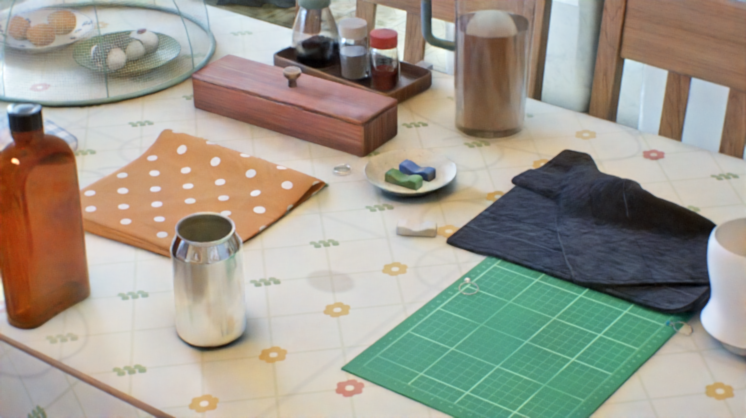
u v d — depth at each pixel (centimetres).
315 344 147.1
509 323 149.5
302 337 148.2
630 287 154.2
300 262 160.3
